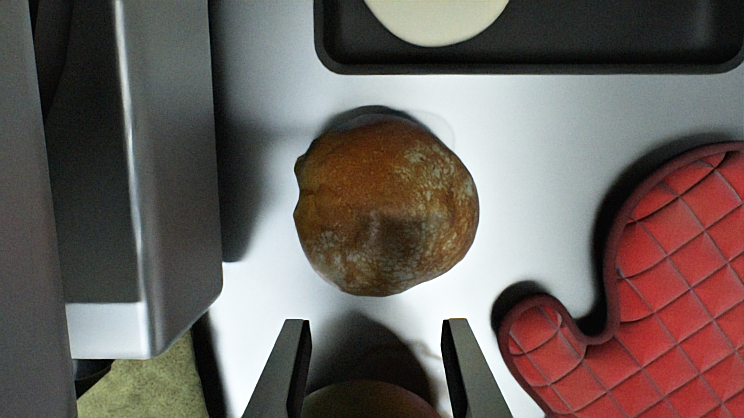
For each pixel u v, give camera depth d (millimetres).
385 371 255
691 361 222
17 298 95
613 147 232
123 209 149
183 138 176
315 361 256
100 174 147
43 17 128
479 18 211
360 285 193
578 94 228
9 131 93
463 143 233
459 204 190
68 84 143
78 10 139
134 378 232
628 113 229
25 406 97
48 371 104
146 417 236
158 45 156
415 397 204
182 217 175
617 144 232
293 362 120
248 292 249
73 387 114
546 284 246
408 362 255
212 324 253
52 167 147
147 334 158
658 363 223
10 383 93
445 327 133
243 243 245
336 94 230
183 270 176
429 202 180
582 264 243
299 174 207
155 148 154
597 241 241
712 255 213
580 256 243
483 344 252
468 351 123
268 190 240
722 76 226
